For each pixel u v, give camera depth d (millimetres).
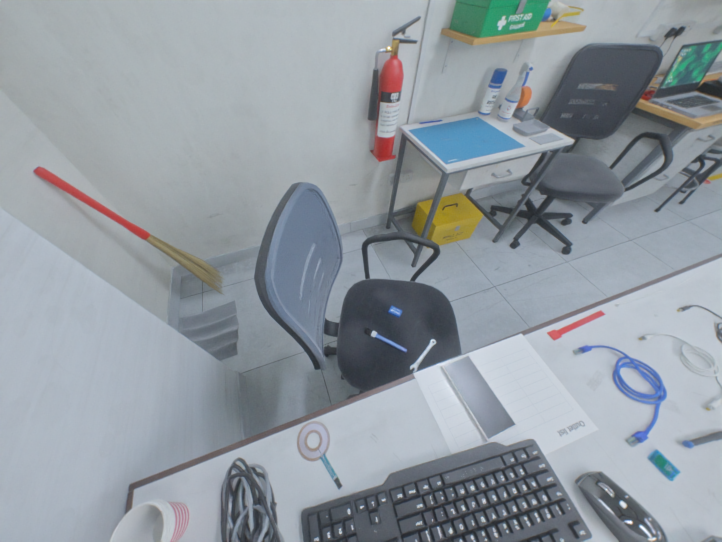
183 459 647
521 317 1458
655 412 501
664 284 685
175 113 1021
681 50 1286
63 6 742
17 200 774
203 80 972
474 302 1524
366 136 1372
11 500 308
